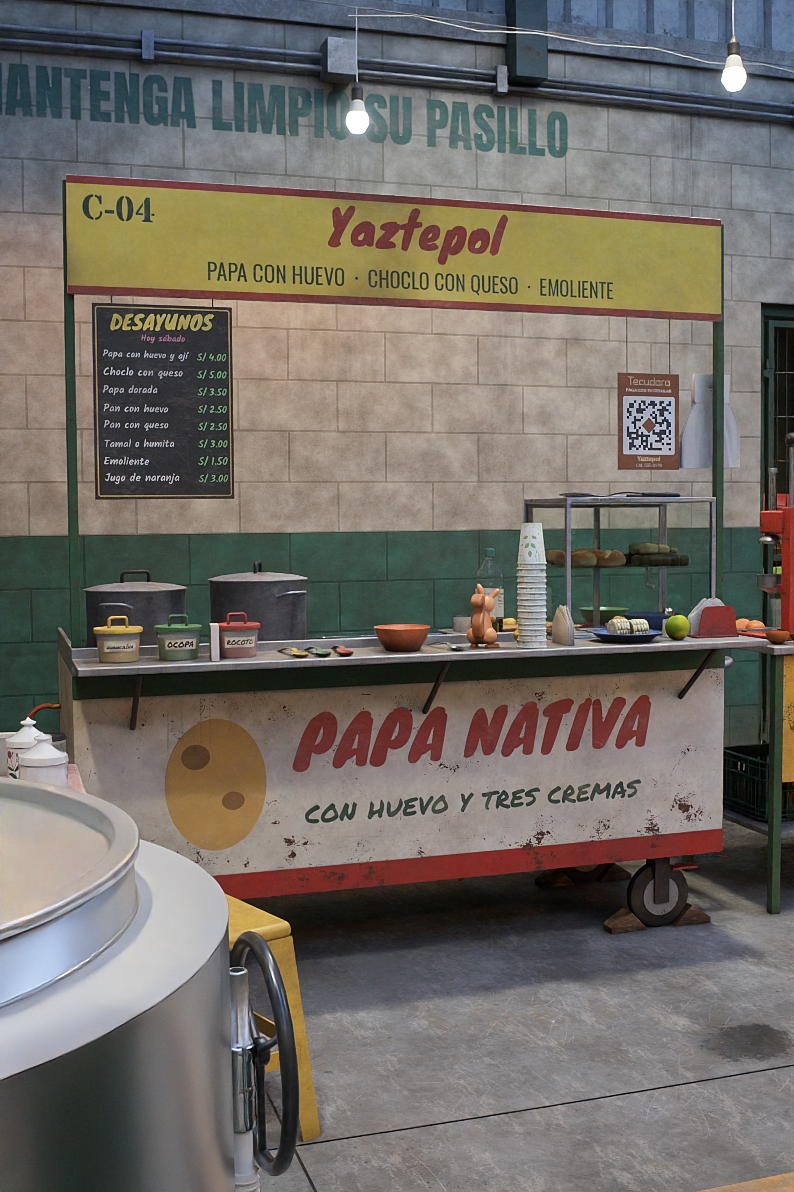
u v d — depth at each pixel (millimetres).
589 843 3769
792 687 4024
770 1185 2392
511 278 3607
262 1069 842
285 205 3403
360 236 3469
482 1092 2815
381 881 3582
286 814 3492
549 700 3707
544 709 3703
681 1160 2497
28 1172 543
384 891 4359
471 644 3488
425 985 3473
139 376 3317
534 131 5347
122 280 3288
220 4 4910
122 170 4857
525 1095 2797
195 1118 658
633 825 3813
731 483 5724
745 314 5697
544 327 5411
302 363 5110
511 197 5334
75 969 644
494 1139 2597
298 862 3510
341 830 3542
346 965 3636
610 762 3778
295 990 2597
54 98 4765
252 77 4983
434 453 5297
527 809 3706
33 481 4827
